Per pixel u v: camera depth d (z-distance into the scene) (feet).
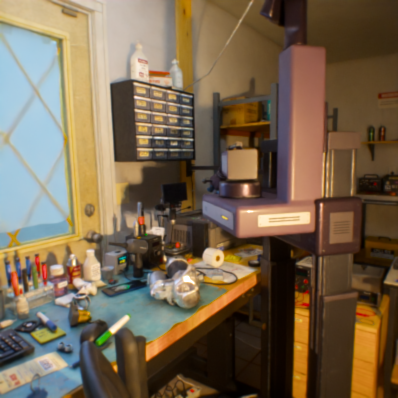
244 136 9.429
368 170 13.064
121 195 6.001
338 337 3.377
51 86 4.951
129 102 5.424
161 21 6.587
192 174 7.600
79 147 5.392
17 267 3.844
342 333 3.383
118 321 3.287
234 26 8.793
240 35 9.068
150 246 5.060
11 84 4.488
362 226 13.190
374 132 12.372
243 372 6.751
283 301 4.499
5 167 4.499
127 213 6.163
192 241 5.679
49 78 4.916
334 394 3.458
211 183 5.598
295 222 3.070
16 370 2.683
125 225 6.143
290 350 4.629
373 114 12.725
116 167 5.893
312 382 3.533
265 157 4.344
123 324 3.430
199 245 5.586
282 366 4.623
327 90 13.596
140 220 5.187
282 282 4.460
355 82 12.953
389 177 11.676
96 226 5.749
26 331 3.308
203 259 5.202
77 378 2.587
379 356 5.110
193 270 3.818
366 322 4.770
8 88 4.460
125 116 5.517
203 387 6.330
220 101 8.471
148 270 5.039
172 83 6.633
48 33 4.809
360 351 4.737
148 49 6.352
